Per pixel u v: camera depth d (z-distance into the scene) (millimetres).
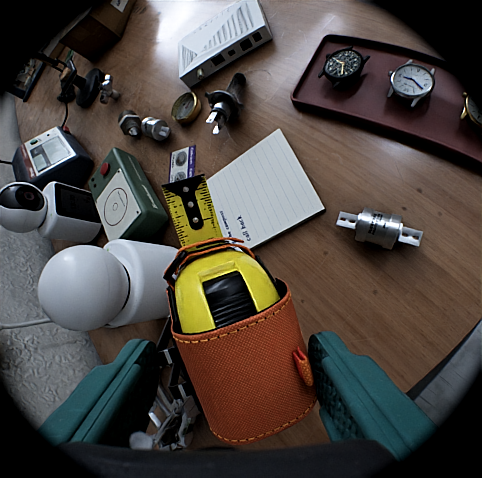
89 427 54
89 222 375
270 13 292
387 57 211
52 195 341
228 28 294
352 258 214
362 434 58
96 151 454
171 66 376
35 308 372
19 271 403
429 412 296
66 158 414
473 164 170
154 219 302
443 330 172
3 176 569
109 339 366
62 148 436
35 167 407
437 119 186
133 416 78
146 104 393
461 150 175
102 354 371
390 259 199
